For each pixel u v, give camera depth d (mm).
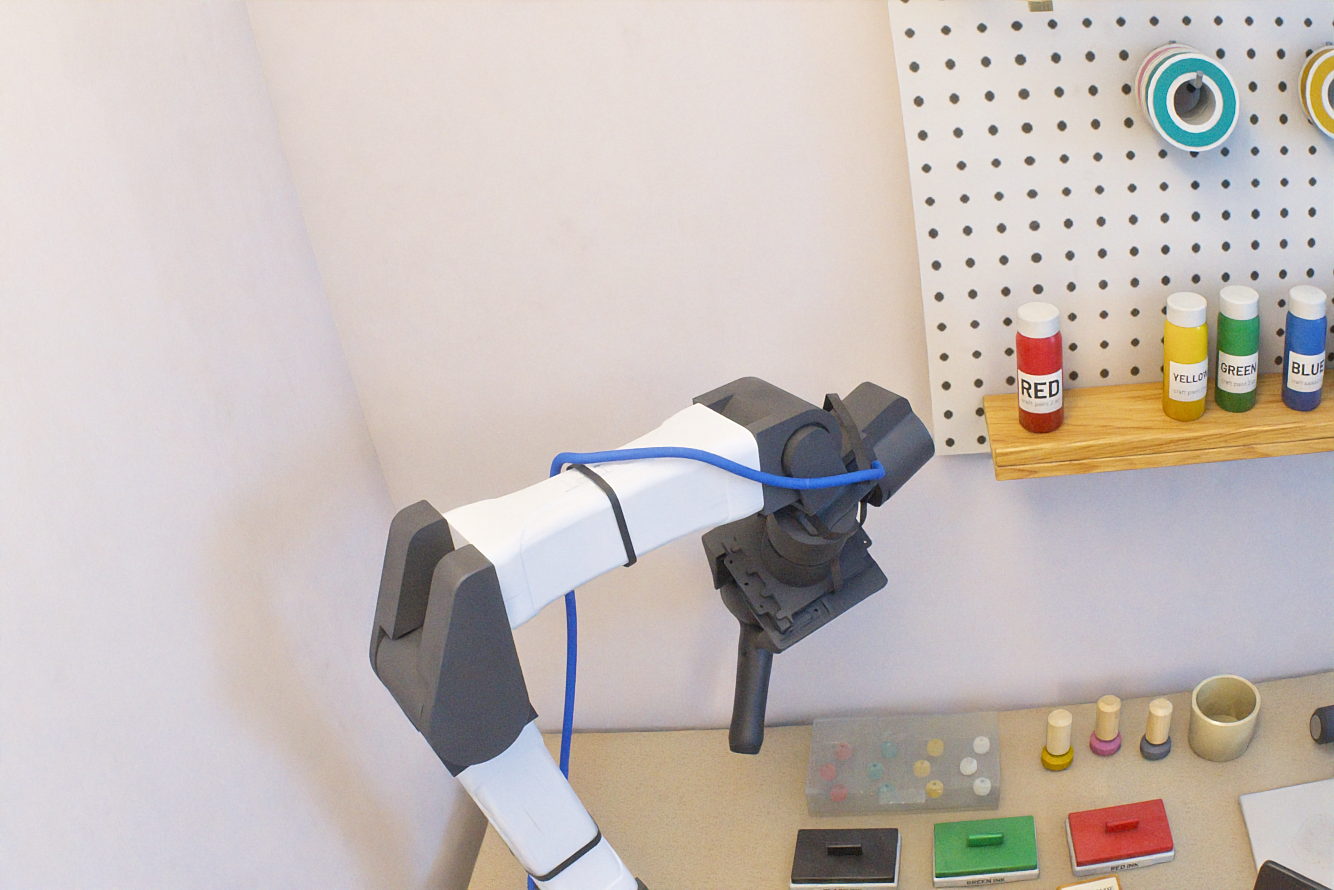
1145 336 854
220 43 814
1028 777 1014
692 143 870
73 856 587
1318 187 765
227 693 779
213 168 807
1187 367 793
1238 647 1038
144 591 698
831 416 743
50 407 619
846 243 894
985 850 930
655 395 987
